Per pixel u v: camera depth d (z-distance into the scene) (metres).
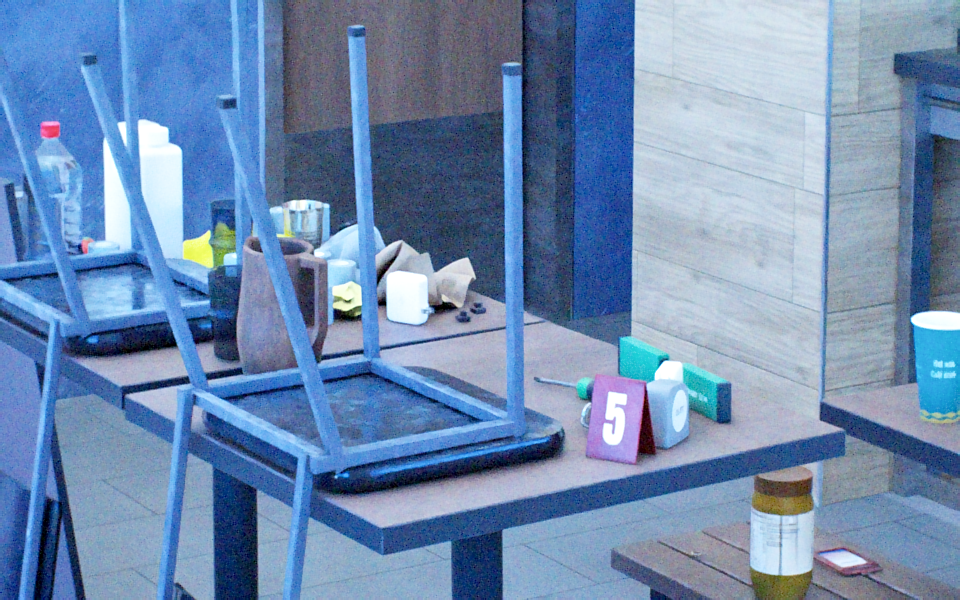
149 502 6.701
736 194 6.862
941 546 6.419
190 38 7.590
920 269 6.682
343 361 4.238
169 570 4.103
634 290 7.265
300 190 8.009
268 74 7.724
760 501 4.468
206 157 7.666
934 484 6.724
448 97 8.224
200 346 4.535
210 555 6.338
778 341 6.772
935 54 6.592
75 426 7.300
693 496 6.763
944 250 6.786
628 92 8.365
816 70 6.561
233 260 4.852
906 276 6.682
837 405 4.398
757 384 6.858
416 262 4.725
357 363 4.242
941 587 4.560
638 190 7.211
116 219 5.046
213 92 7.649
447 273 4.803
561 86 8.233
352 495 3.804
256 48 7.698
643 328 7.246
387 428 3.977
